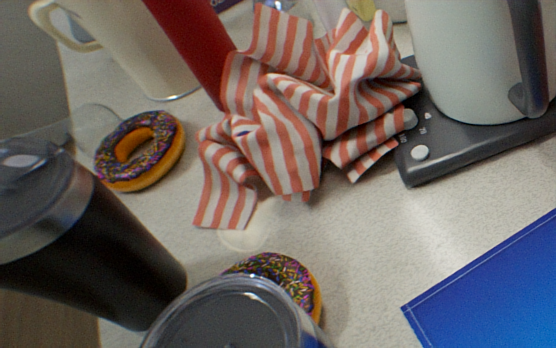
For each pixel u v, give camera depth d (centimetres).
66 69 70.0
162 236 49.5
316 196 49.7
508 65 43.6
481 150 48.0
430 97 50.6
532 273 41.6
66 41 65.4
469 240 44.5
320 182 50.7
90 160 58.0
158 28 55.2
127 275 37.0
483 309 40.3
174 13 47.8
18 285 32.9
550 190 46.4
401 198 48.2
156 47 56.3
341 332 41.2
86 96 65.7
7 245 30.4
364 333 40.9
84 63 70.4
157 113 55.7
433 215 46.5
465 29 41.0
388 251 45.0
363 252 45.3
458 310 40.6
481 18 40.3
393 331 40.6
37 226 30.7
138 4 52.5
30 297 163.0
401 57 60.1
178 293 42.4
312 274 44.7
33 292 34.0
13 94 191.1
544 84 39.0
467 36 41.5
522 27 34.9
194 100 61.2
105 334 43.9
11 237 30.2
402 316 41.3
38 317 158.0
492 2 39.5
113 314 38.4
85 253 33.5
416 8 42.0
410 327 40.6
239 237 48.0
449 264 43.4
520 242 43.4
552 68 46.7
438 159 47.6
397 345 39.9
